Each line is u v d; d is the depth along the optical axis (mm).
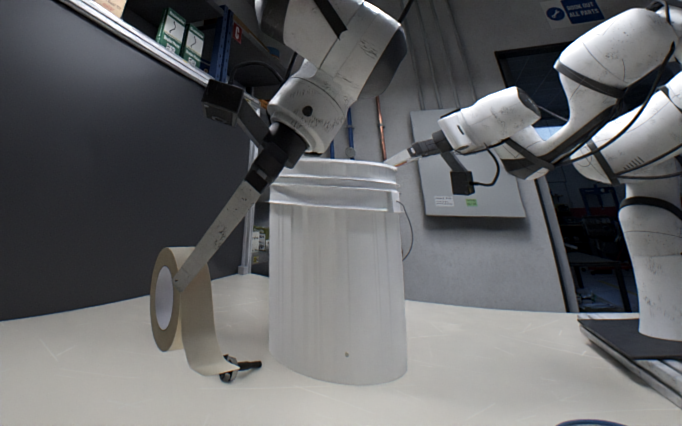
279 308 562
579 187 7847
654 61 458
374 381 455
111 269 739
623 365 429
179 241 962
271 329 569
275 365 506
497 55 1932
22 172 616
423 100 1972
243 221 1305
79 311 633
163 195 946
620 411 308
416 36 2253
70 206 689
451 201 1575
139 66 968
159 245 889
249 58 2044
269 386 437
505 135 618
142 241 840
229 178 1278
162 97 1031
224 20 1614
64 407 324
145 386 402
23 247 582
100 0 1008
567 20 1826
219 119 406
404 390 434
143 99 956
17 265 564
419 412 374
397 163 724
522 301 1328
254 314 760
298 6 349
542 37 1855
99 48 851
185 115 1115
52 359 427
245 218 1315
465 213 1520
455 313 824
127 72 922
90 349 482
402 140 1963
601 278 4929
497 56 1929
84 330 548
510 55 1948
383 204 606
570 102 560
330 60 339
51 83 713
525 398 383
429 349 588
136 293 783
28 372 379
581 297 2107
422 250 1631
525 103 602
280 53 2743
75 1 779
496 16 2051
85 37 818
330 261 548
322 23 337
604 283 4526
